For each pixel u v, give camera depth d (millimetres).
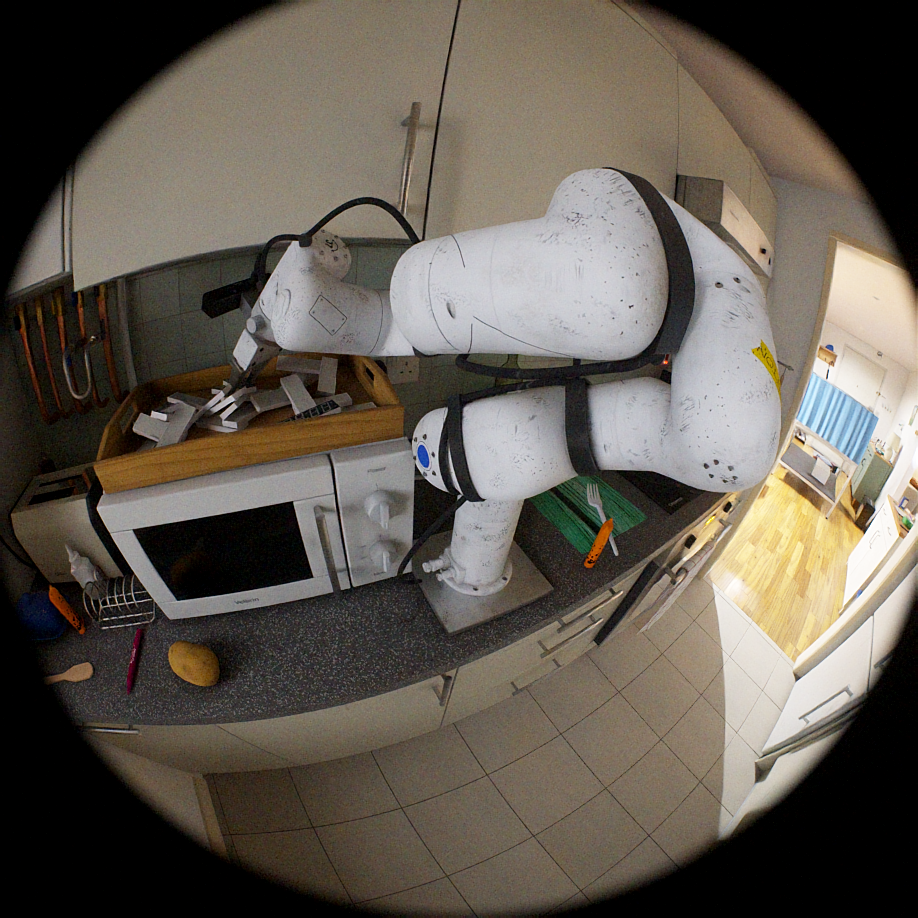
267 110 217
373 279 705
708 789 583
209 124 189
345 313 298
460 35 230
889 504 1113
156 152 171
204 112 174
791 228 824
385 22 184
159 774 344
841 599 1275
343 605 504
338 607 499
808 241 768
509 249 158
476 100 315
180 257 270
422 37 219
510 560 601
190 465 324
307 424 384
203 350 587
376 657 434
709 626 1370
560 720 1025
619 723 983
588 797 702
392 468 441
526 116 354
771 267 718
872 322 1570
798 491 2640
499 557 520
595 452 300
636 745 876
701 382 166
